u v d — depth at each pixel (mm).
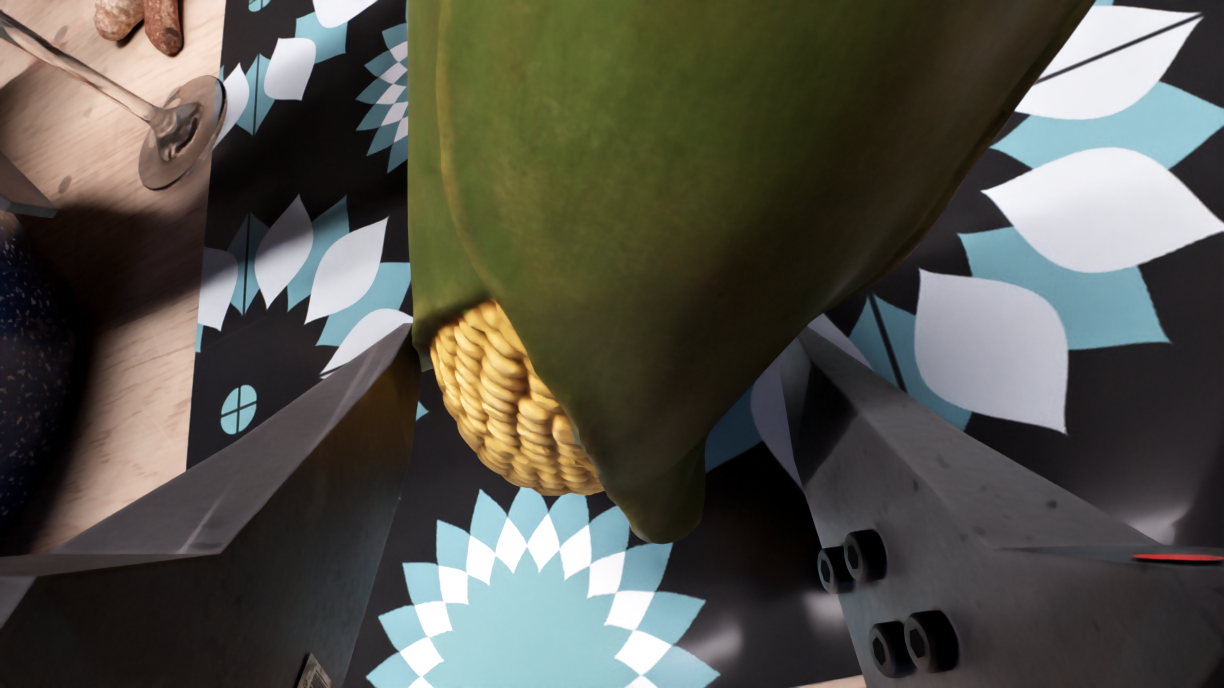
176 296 319
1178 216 161
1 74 489
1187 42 172
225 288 303
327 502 95
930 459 87
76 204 385
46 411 307
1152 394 153
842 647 163
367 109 299
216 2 388
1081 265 167
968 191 183
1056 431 159
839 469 104
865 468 97
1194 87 168
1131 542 73
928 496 83
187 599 69
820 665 164
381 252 269
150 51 403
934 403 171
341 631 101
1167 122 168
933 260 181
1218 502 143
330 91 314
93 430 314
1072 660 63
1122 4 181
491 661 199
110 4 403
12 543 315
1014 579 69
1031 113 182
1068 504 79
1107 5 182
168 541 75
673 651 179
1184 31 173
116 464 300
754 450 186
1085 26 183
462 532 216
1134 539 74
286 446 91
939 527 81
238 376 282
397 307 256
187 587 69
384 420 110
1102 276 164
